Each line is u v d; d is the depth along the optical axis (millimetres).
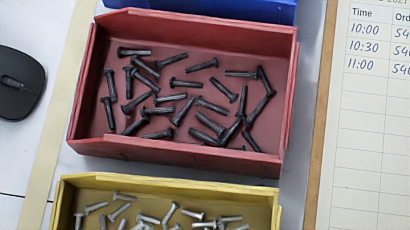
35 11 675
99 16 622
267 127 639
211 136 636
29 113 639
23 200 621
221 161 580
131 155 604
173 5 642
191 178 629
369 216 618
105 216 613
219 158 570
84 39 666
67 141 593
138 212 603
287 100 575
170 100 635
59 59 661
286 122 570
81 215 603
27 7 676
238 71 645
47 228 614
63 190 588
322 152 635
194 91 648
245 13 633
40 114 645
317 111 646
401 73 657
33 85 637
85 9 675
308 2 682
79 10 674
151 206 616
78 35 667
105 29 647
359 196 623
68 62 659
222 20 595
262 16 633
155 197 618
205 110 643
